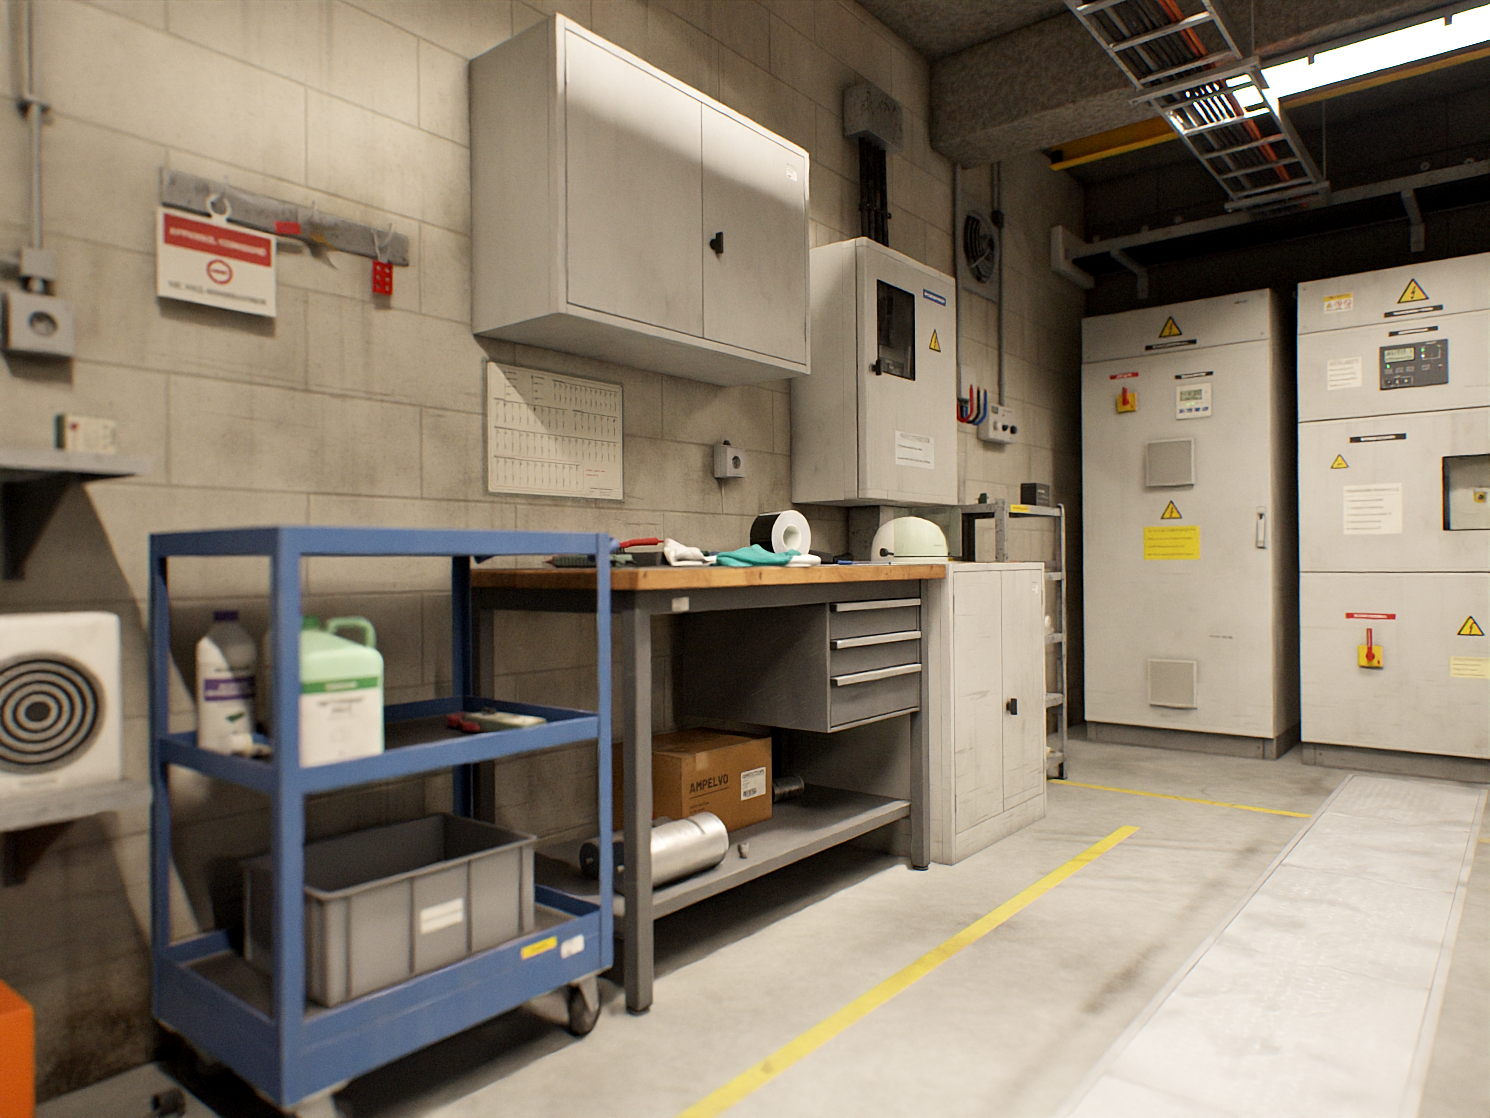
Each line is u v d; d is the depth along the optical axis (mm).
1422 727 3780
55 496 1413
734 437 2934
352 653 1448
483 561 2036
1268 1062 1659
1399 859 2768
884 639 2532
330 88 1959
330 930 1452
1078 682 5100
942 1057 1692
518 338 2257
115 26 1663
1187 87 3049
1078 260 4913
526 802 2321
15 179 1551
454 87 2184
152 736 1589
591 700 2483
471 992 1546
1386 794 3527
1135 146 4008
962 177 4119
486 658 2173
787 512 2555
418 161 2112
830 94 3352
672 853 2027
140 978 1679
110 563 1650
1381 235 4384
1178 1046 1717
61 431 1372
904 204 3738
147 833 1690
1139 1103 1537
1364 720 3900
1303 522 4034
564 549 1702
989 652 2947
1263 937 2207
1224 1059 1671
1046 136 3791
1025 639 3154
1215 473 4245
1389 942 2173
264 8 1858
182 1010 1524
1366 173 4419
